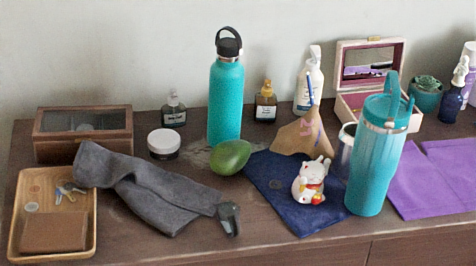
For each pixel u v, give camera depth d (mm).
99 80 1430
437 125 1510
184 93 1501
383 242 1248
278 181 1298
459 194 1306
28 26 1316
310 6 1431
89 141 1267
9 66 1362
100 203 1222
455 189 1318
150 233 1168
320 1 1429
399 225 1228
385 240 1245
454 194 1305
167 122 1413
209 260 1170
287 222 1208
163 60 1434
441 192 1308
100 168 1259
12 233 1120
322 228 1204
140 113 1468
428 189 1313
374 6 1468
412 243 1270
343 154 1281
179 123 1425
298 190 1239
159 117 1461
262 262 1206
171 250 1138
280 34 1459
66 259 1096
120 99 1473
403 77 1615
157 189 1234
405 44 1495
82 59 1389
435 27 1541
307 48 1498
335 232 1201
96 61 1400
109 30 1361
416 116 1450
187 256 1132
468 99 1579
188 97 1510
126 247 1136
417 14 1507
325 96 1598
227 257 1157
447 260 1330
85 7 1318
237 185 1290
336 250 1231
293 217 1220
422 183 1327
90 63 1399
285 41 1473
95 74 1419
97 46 1378
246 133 1434
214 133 1350
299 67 1527
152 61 1430
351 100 1518
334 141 1432
